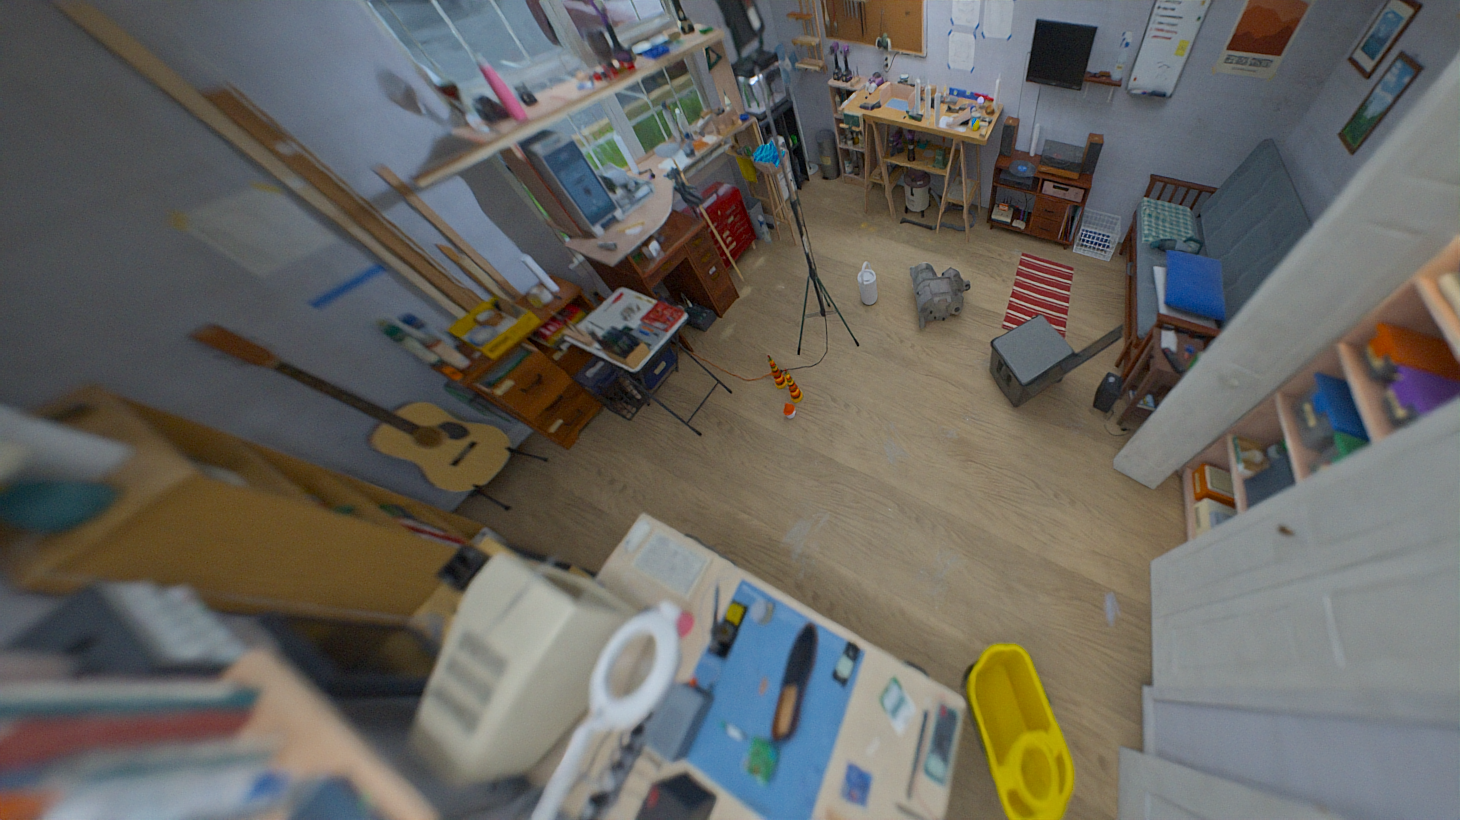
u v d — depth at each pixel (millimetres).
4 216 1096
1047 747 1304
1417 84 1820
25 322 1148
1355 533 1036
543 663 881
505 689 849
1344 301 1213
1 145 1075
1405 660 861
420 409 1885
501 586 937
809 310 3142
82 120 1157
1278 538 1279
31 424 868
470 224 2002
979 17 2965
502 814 948
